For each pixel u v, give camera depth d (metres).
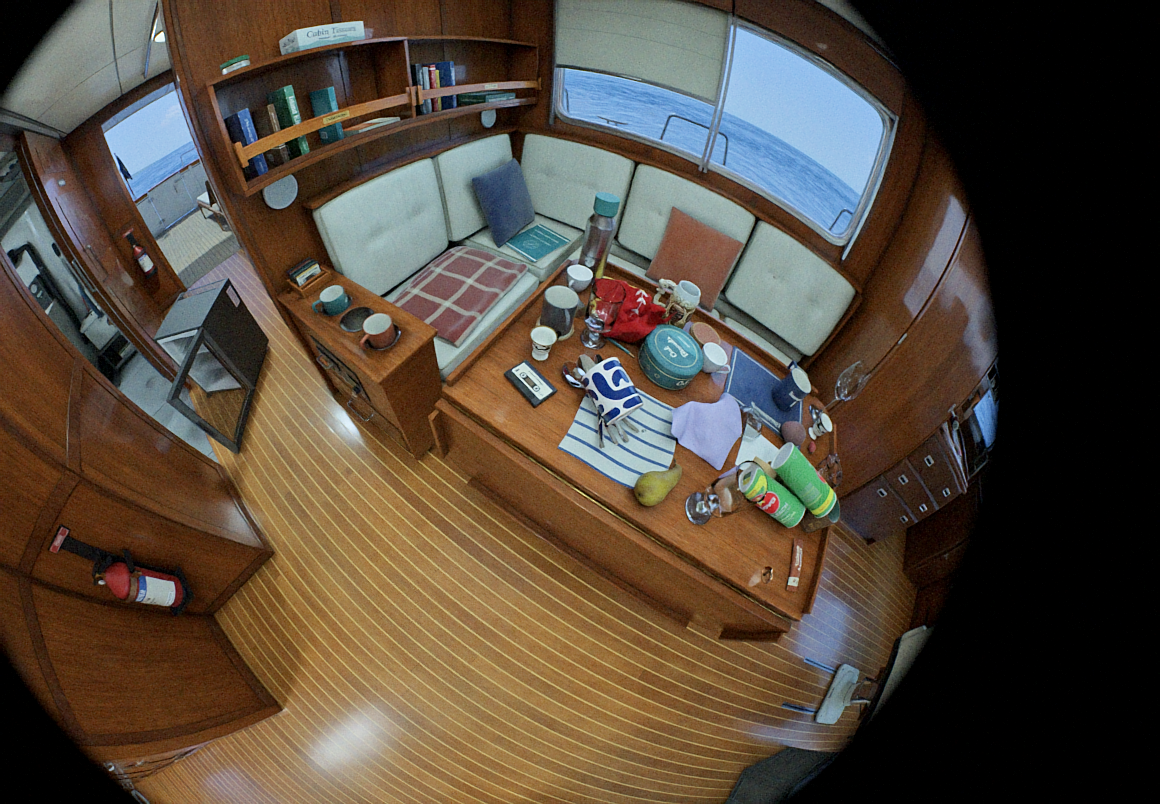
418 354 0.864
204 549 0.746
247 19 0.353
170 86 1.517
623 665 0.756
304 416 1.474
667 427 0.575
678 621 0.578
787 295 0.898
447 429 0.733
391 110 0.860
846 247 0.602
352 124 0.849
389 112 0.872
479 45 0.949
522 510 0.799
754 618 0.339
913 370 0.305
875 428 0.527
